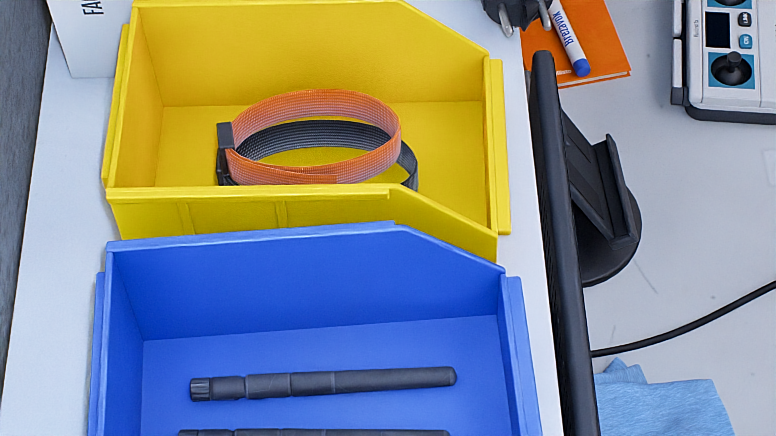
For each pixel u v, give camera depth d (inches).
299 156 27.33
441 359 24.80
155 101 27.29
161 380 24.75
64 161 27.65
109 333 22.11
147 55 26.59
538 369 24.81
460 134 27.50
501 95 26.32
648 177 49.27
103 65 28.44
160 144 27.60
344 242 23.13
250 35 26.43
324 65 27.10
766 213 48.29
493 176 25.29
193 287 23.91
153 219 24.15
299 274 23.80
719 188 48.92
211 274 23.63
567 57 51.90
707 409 44.14
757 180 49.05
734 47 50.51
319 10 25.88
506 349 23.83
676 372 45.07
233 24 26.19
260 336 25.17
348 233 22.95
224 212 23.98
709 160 49.59
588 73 51.31
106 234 26.67
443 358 24.81
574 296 27.62
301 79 27.43
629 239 45.65
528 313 25.43
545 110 30.17
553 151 29.56
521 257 26.09
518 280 24.11
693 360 45.29
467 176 26.94
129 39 25.38
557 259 28.17
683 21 52.44
